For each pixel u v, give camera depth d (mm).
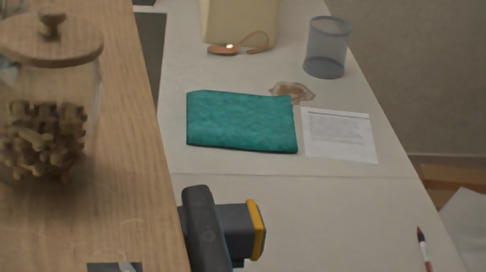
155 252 1230
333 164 2085
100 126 1433
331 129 2189
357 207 1977
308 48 2355
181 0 2598
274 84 2315
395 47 3370
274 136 2108
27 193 1292
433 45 3388
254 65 2374
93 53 1242
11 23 1272
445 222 2244
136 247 1233
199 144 2077
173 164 2018
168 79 2278
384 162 2114
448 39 3386
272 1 2394
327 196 1994
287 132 2126
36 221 1250
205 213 1337
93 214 1274
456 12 3347
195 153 2058
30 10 1683
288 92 2293
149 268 1206
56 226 1247
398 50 3377
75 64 1229
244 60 2388
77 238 1234
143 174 1354
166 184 1343
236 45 2436
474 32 3389
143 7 1827
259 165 2051
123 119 1455
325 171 2062
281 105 2207
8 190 1293
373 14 3307
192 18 2526
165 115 2158
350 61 2445
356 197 2003
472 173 3359
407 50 3382
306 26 2565
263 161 2064
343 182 2038
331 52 2470
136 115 1467
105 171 1350
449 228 2228
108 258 1211
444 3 3326
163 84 2258
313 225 1914
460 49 3409
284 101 2218
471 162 3602
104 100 1489
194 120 2126
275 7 2400
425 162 3574
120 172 1352
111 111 1468
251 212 1557
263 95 2242
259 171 2034
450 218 2258
